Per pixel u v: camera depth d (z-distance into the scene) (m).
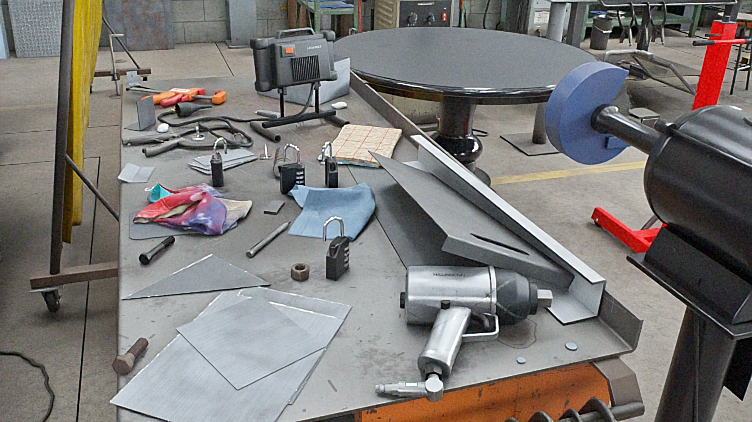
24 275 2.645
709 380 1.278
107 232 2.989
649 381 2.181
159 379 0.856
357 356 0.915
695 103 2.749
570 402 0.988
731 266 1.152
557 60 2.958
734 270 1.140
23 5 5.696
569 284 1.052
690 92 1.536
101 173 3.583
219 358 0.895
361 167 1.520
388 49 3.052
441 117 3.154
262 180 1.445
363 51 2.999
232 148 1.613
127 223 1.247
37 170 3.594
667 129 1.184
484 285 0.942
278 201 1.337
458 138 3.140
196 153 1.576
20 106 4.583
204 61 5.870
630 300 2.615
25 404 1.998
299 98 1.942
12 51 6.020
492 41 3.285
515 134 4.320
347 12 5.412
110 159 3.765
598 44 6.770
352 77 2.098
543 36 7.060
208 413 0.804
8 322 2.363
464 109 3.074
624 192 3.563
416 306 0.945
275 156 1.477
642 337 2.398
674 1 4.531
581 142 1.535
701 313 1.151
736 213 1.048
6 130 4.145
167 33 6.199
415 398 0.849
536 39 3.364
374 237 1.226
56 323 2.368
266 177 1.460
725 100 5.255
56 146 2.167
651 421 2.014
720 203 1.077
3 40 5.727
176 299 1.026
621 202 3.446
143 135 1.677
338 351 0.923
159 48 6.204
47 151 3.847
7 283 2.590
